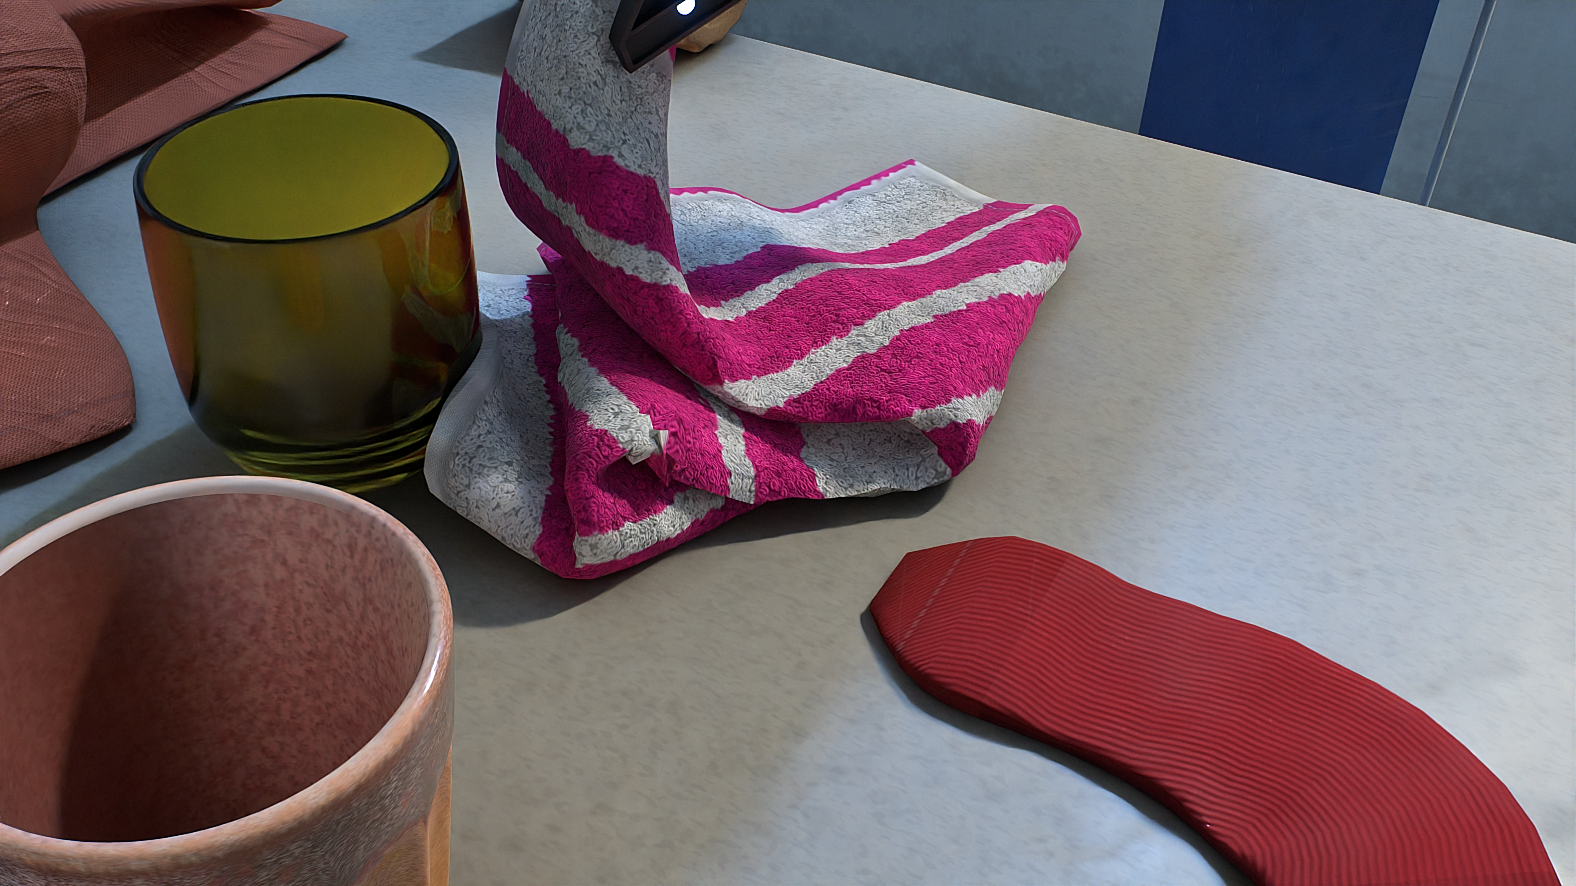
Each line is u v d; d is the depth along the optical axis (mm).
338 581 271
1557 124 1962
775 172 558
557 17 402
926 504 416
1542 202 2023
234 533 270
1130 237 532
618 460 392
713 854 324
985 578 384
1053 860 327
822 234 509
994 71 2281
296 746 295
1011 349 443
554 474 403
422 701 231
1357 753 346
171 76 587
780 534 404
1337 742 349
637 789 337
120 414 427
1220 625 376
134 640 272
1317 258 525
